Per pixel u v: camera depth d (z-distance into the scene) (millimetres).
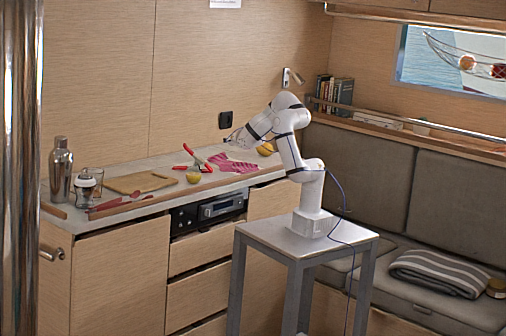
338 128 3665
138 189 2530
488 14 2998
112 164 2848
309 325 3284
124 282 2409
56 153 2323
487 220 3177
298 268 2460
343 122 3644
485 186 3163
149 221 2439
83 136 2707
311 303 3038
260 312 3081
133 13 2766
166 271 2560
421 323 2867
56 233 2270
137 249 2423
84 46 2622
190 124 3146
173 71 2997
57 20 2510
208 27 3102
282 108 2680
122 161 2886
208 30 3106
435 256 3162
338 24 3810
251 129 2724
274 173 2917
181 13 2961
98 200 2424
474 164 3194
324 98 3772
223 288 2842
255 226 2701
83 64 2636
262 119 2711
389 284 2995
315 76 3813
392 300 2939
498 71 2992
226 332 2798
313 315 3261
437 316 2812
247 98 3412
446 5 3116
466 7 3057
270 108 2713
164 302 2588
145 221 2431
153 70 2909
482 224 3194
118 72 2771
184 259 2622
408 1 3233
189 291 2683
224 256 2946
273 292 3126
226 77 3263
